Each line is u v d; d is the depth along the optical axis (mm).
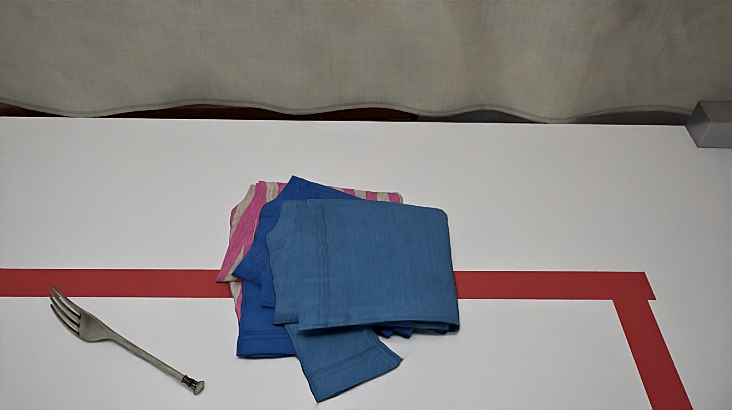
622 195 547
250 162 578
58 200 540
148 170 569
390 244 472
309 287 443
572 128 617
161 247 501
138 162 578
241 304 452
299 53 577
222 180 560
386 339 439
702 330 445
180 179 561
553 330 445
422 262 463
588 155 587
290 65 587
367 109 809
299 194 512
